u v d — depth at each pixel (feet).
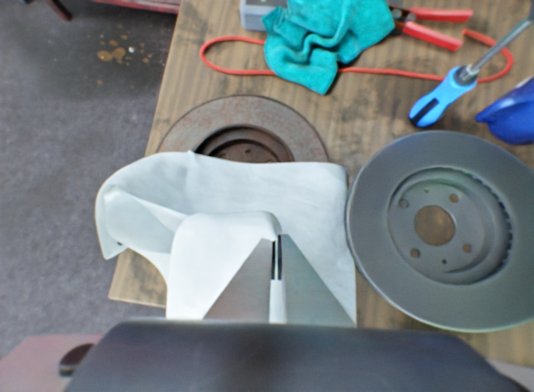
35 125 4.816
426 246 1.453
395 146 1.444
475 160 1.419
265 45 1.687
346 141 1.595
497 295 1.296
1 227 4.491
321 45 1.667
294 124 1.485
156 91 4.893
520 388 0.189
